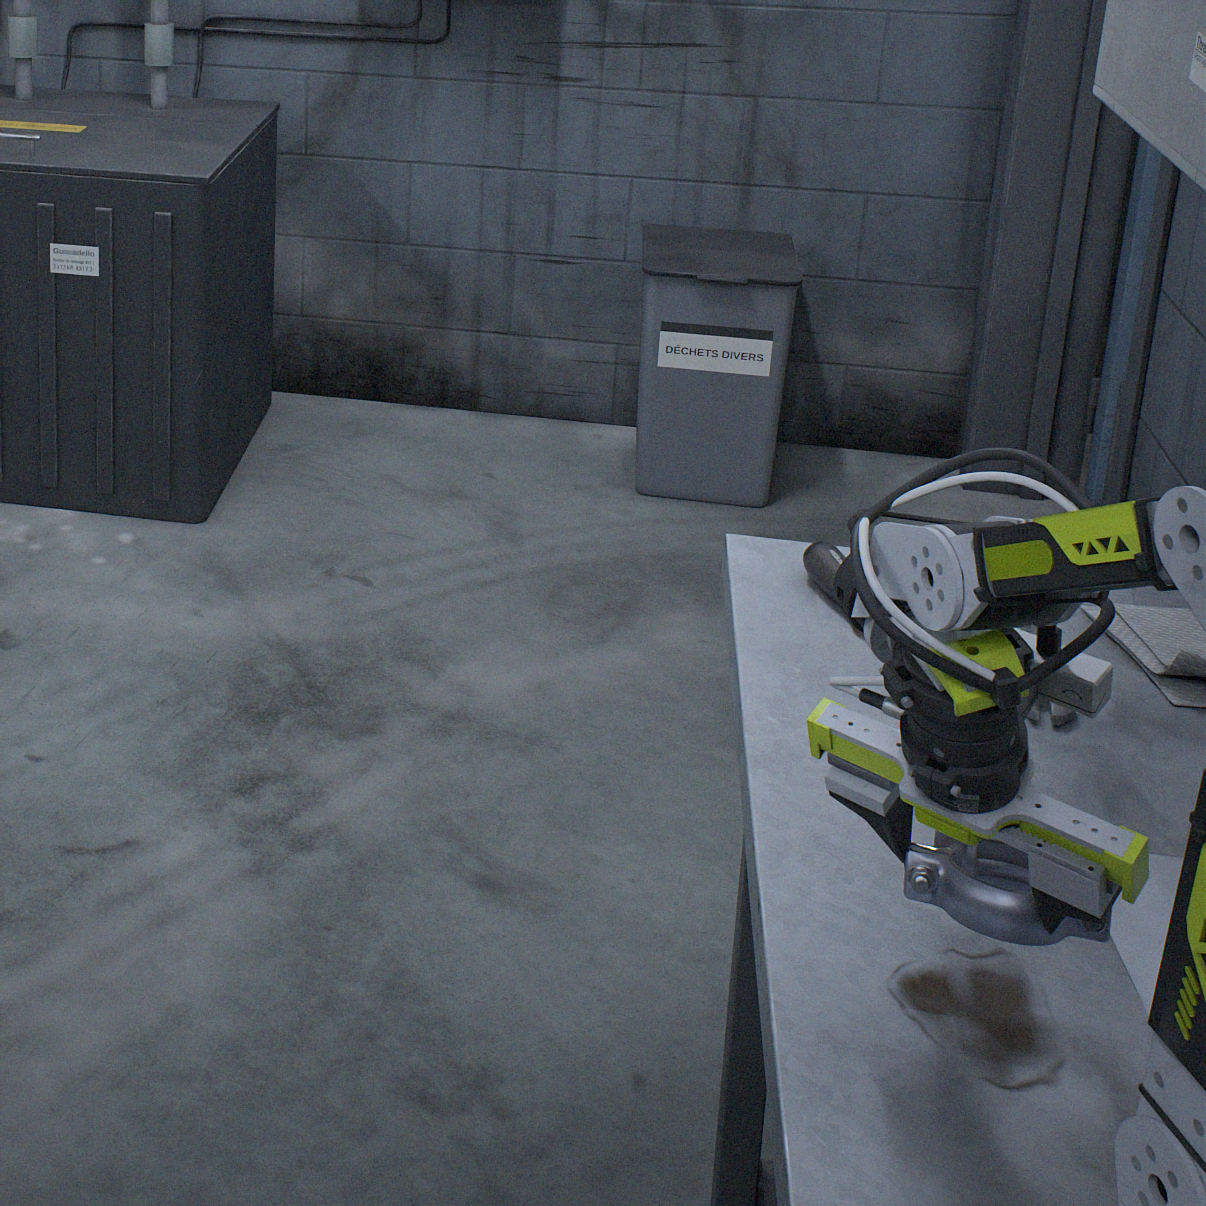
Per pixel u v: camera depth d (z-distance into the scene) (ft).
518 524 12.051
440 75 13.318
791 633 5.070
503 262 13.597
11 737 9.508
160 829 8.758
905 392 13.187
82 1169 6.783
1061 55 11.830
